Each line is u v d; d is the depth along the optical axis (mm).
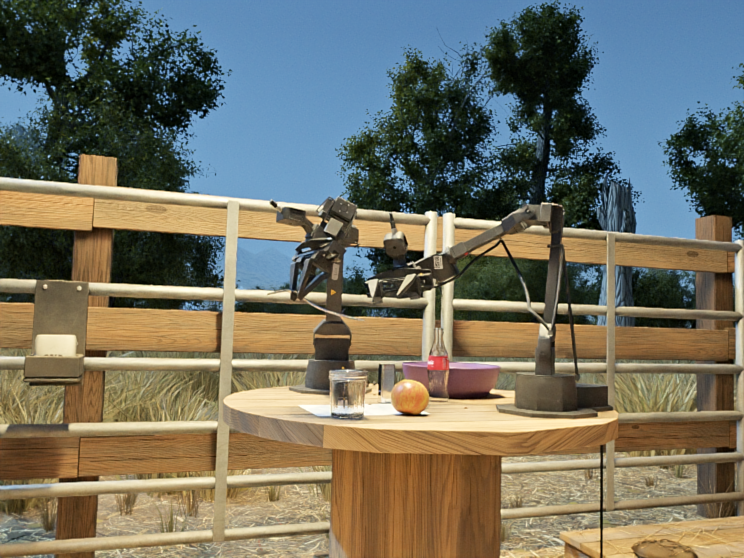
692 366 2649
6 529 2453
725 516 2736
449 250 1510
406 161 26070
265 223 2244
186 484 1989
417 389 1301
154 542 1949
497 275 18054
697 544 2232
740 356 2740
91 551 2030
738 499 2684
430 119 25207
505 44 30424
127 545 1925
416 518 1359
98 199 2075
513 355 2525
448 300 2307
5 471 1945
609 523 2747
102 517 2628
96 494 1914
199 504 2665
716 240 2925
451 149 23980
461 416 1324
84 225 2058
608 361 2508
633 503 2516
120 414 4291
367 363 2202
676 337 2788
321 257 1252
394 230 1449
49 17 25844
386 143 27756
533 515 2370
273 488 3187
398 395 1301
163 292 2000
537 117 31281
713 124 31996
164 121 26825
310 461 2245
